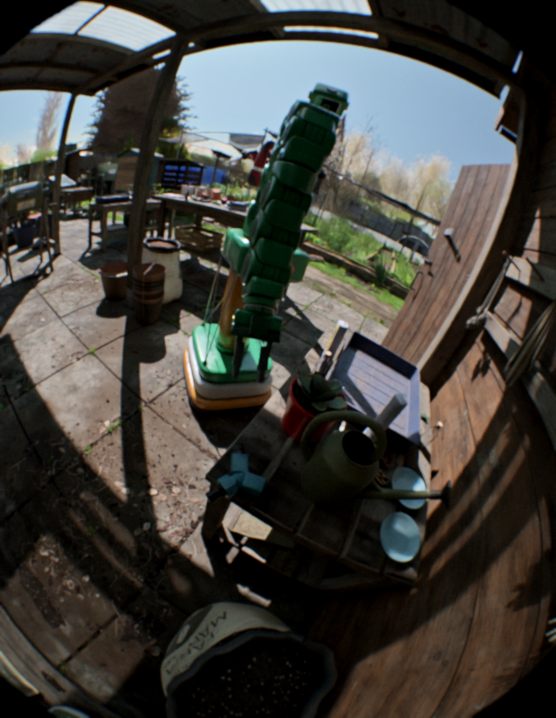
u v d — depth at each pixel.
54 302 1.588
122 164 2.896
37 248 2.312
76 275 1.995
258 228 0.435
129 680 0.244
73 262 2.222
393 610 0.340
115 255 2.555
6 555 0.385
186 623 0.466
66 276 1.944
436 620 0.215
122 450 0.963
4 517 0.492
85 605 0.426
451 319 0.811
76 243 2.696
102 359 1.318
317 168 0.386
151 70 8.266
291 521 0.423
